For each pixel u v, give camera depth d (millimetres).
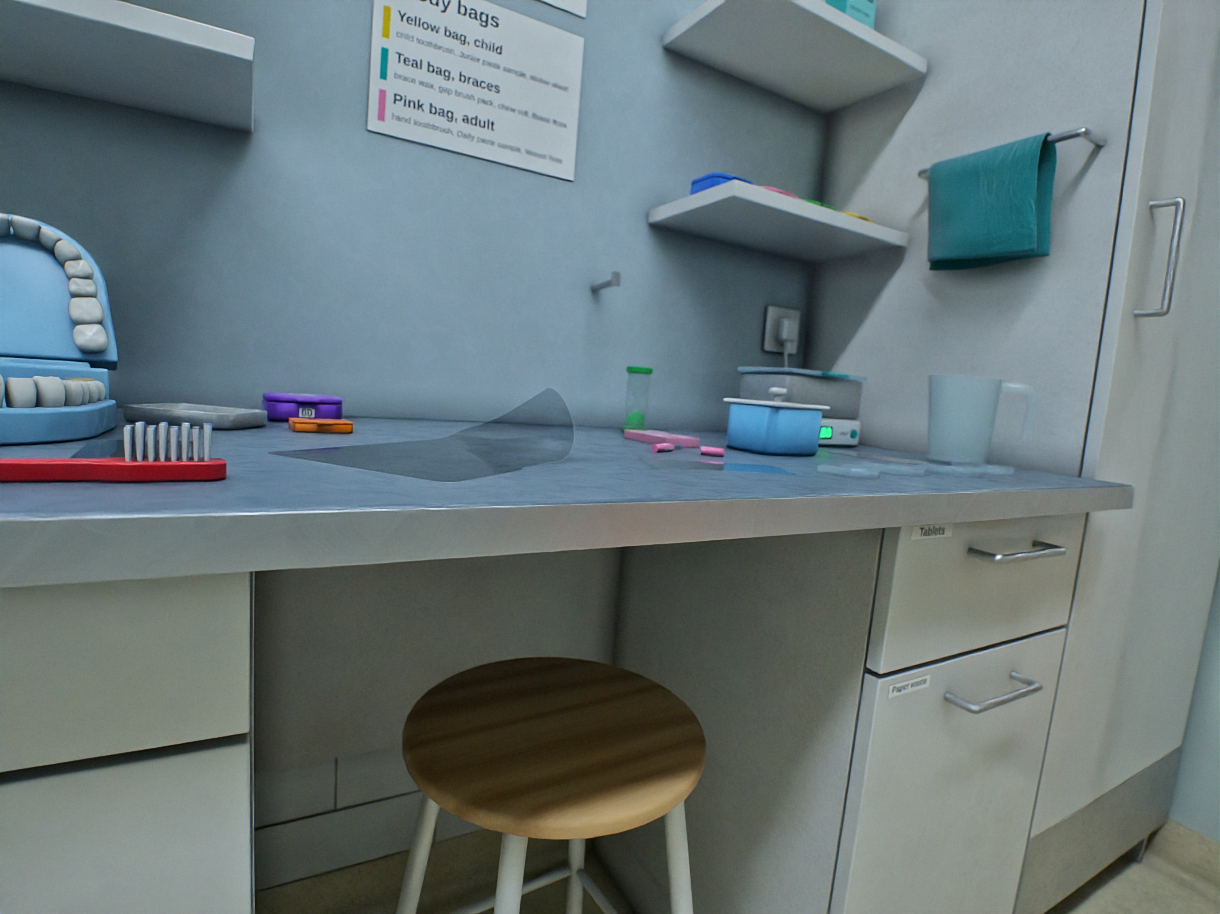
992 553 653
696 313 1095
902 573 618
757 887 764
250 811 365
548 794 521
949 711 700
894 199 1065
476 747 579
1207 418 979
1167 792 1138
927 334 1011
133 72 590
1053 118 846
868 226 977
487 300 909
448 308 883
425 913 966
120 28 507
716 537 428
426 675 916
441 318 880
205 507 281
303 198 775
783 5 856
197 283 733
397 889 966
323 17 758
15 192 640
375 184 814
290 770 862
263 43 731
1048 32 851
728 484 488
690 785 564
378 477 395
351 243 810
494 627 960
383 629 875
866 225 974
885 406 1077
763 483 509
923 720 675
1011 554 655
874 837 660
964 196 885
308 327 798
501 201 900
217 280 742
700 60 1022
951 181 902
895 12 1063
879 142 1091
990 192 854
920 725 674
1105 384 794
